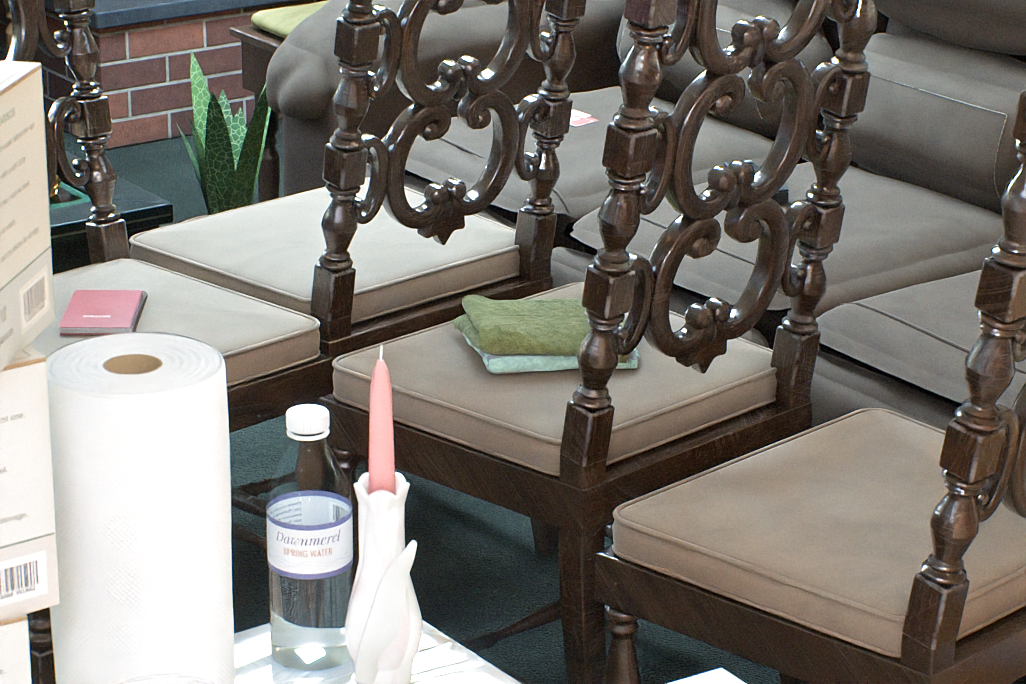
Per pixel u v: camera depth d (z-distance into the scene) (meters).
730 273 3.866
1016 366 3.503
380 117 4.668
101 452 1.818
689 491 3.029
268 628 2.098
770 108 4.504
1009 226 2.527
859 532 2.911
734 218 3.210
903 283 3.923
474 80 3.656
